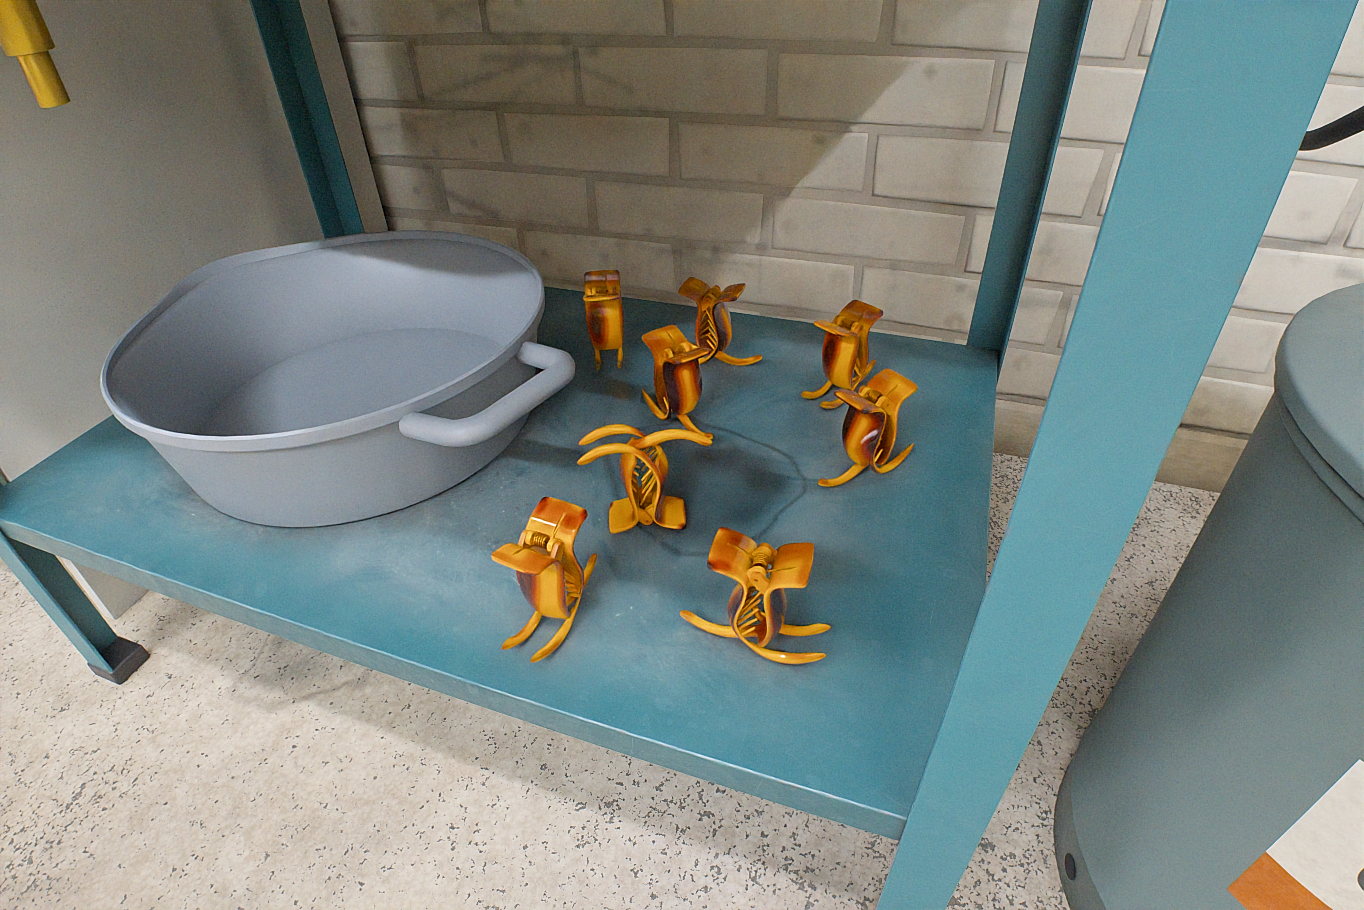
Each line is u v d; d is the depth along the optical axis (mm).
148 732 655
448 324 762
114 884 550
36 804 601
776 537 520
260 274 703
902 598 473
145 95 689
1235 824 359
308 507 523
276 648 728
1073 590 239
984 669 274
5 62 574
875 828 376
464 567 507
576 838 575
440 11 846
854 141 778
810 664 436
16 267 614
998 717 288
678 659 443
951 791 328
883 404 520
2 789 611
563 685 431
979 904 525
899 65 721
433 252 729
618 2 773
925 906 401
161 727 659
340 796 606
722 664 439
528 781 613
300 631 476
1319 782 312
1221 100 150
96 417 705
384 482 527
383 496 536
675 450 601
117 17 649
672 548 515
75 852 569
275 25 756
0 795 607
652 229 921
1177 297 176
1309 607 306
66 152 633
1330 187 652
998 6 663
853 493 553
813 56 743
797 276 892
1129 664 492
